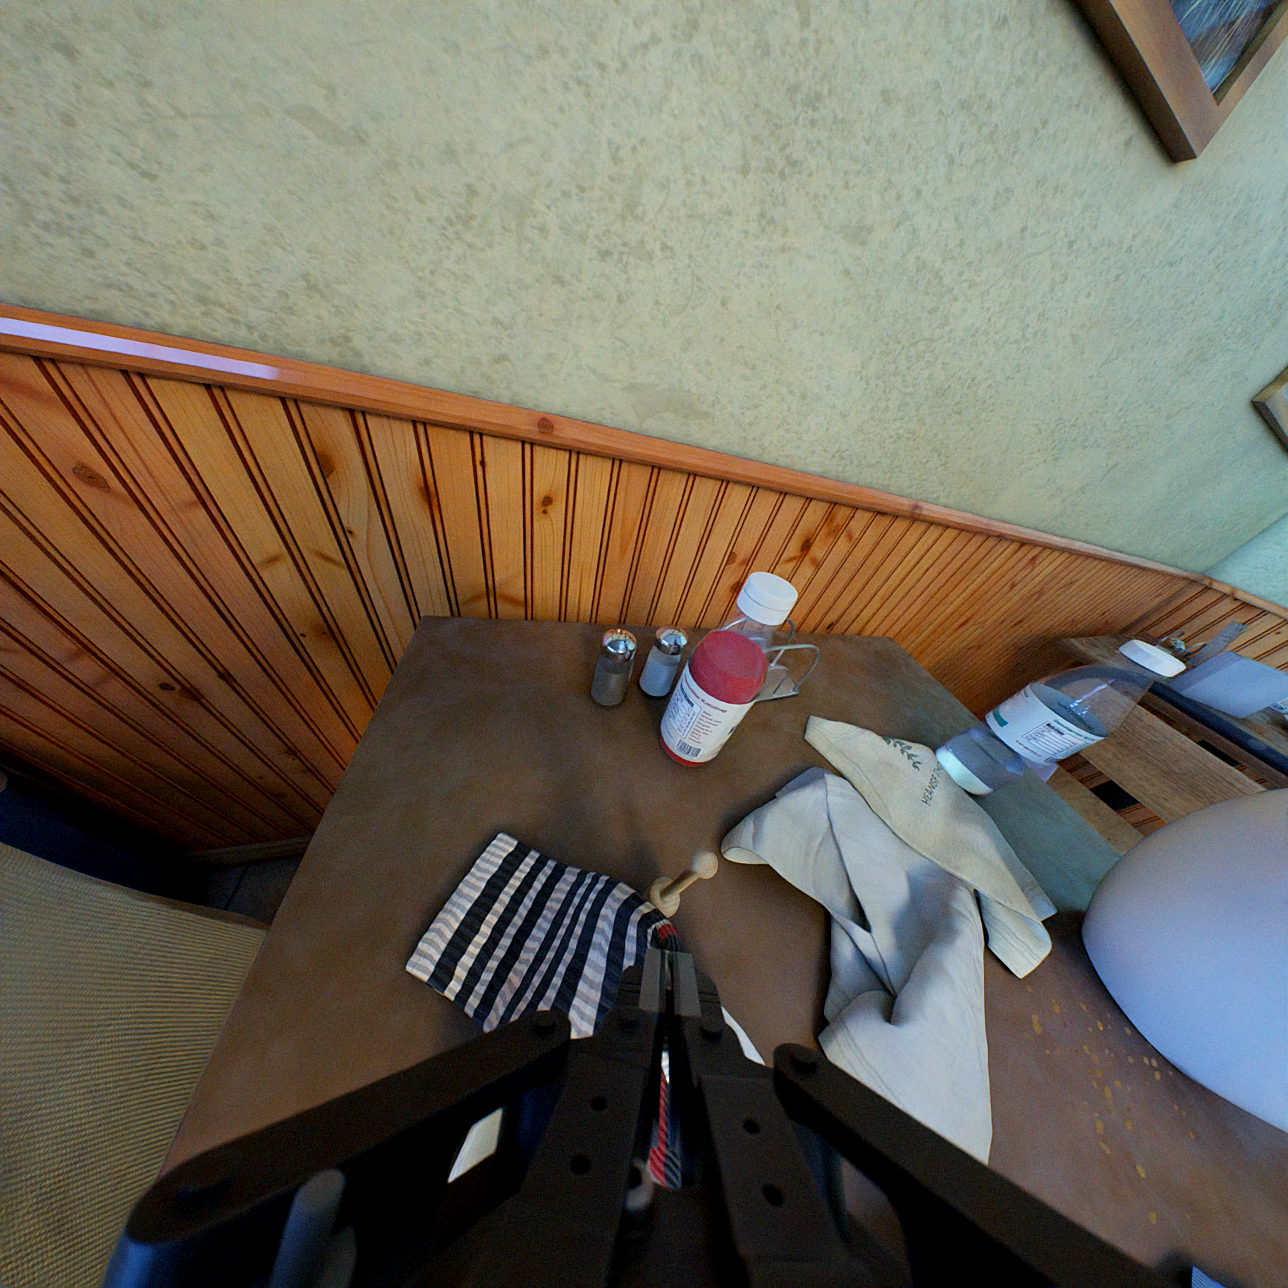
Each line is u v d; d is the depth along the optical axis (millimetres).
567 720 306
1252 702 697
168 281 192
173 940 205
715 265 257
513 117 188
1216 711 721
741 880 239
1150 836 239
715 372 308
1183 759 477
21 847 364
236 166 173
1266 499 807
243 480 268
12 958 135
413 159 189
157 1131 186
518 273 233
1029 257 307
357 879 189
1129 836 732
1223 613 1015
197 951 220
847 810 284
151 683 362
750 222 245
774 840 249
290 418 252
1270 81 255
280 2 146
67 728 370
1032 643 1034
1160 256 335
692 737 267
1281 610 917
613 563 421
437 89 175
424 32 162
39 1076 140
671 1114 67
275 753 488
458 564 368
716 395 321
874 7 191
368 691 457
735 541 451
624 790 269
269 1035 141
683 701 258
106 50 141
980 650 952
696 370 303
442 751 257
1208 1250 149
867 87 213
